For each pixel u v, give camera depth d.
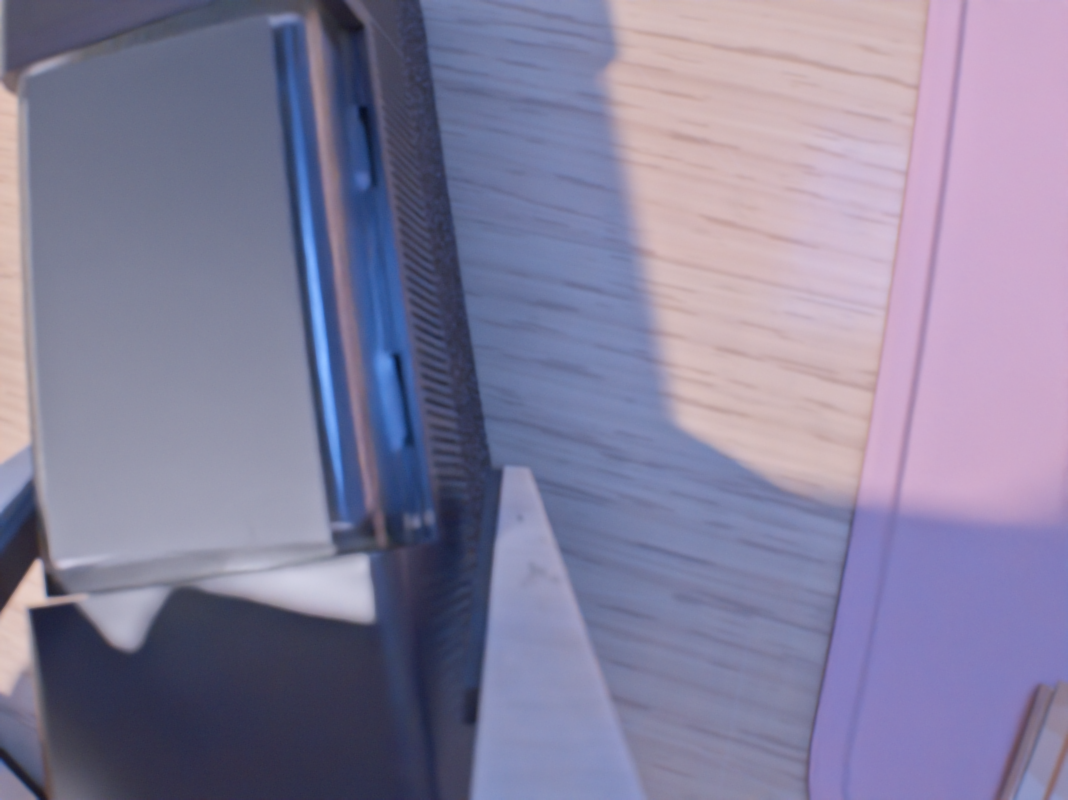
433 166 0.127
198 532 0.080
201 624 0.079
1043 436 0.118
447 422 0.099
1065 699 0.108
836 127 0.130
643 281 0.133
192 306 0.083
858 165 0.128
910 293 0.124
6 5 0.094
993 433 0.119
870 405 0.124
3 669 0.146
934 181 0.125
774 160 0.131
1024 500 0.117
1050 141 0.122
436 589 0.086
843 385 0.125
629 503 0.129
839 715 0.118
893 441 0.121
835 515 0.123
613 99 0.137
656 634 0.126
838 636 0.120
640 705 0.125
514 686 0.072
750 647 0.123
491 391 0.135
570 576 0.129
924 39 0.129
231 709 0.077
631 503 0.129
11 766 0.141
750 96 0.133
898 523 0.120
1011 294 0.121
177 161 0.085
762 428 0.126
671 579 0.126
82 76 0.089
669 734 0.123
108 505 0.082
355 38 0.098
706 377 0.129
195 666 0.078
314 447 0.079
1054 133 0.122
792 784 0.119
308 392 0.079
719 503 0.126
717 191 0.132
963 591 0.117
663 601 0.126
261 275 0.082
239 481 0.080
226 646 0.078
